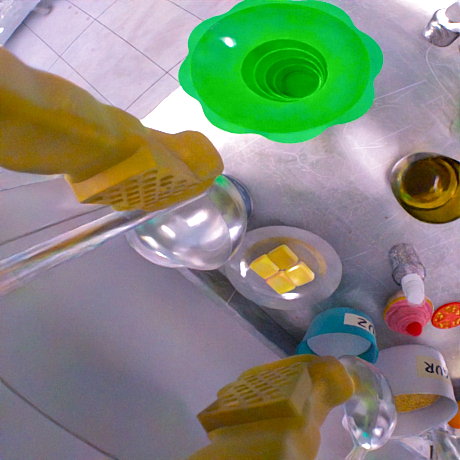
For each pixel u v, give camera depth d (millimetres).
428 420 334
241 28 235
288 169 384
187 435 256
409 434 330
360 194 366
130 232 346
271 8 211
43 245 74
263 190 403
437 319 376
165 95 1296
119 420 229
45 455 156
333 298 424
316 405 62
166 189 77
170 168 65
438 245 354
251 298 446
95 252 365
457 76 275
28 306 258
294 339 462
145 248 347
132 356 297
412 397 361
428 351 387
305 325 454
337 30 208
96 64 1336
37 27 1353
